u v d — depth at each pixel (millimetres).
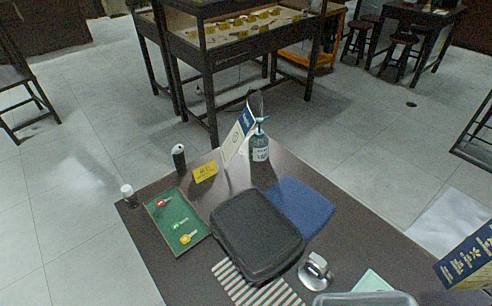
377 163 1976
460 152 1997
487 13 3203
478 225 904
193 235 711
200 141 2216
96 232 1594
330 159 2020
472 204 970
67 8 3685
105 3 4832
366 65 3086
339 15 3847
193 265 654
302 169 891
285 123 2376
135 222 750
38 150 2178
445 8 2512
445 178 1849
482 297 578
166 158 2071
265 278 587
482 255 394
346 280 618
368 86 2845
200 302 591
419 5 2499
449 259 447
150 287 1349
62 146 2210
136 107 2636
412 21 2527
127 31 4427
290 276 629
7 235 1586
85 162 2057
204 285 618
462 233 884
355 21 3122
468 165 1937
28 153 2153
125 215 769
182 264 657
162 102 2693
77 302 1300
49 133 2350
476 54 3435
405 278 618
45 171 1992
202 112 2539
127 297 1315
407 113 2453
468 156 1964
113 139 2263
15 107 2457
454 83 2860
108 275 1399
